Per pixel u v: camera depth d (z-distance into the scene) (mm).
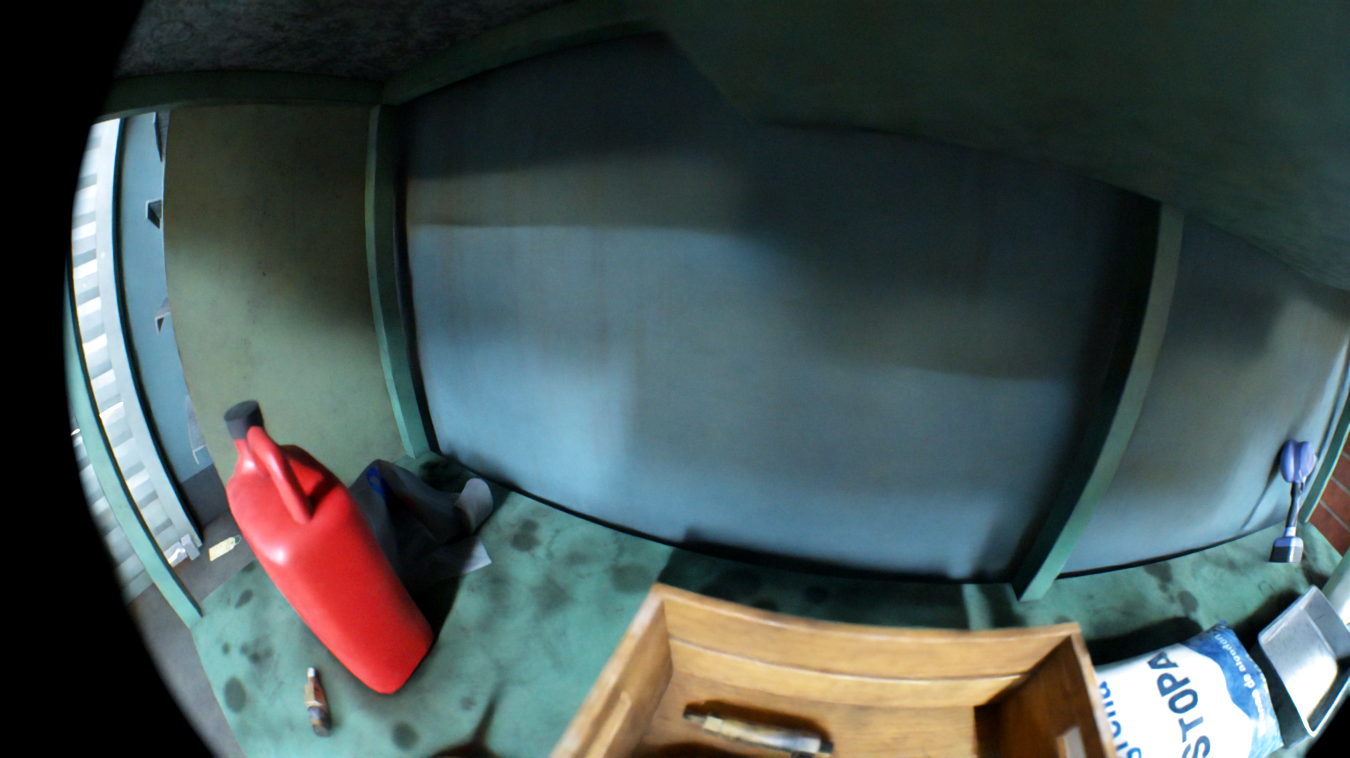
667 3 108
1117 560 408
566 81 390
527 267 461
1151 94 89
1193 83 64
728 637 257
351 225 439
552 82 393
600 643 323
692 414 465
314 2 117
